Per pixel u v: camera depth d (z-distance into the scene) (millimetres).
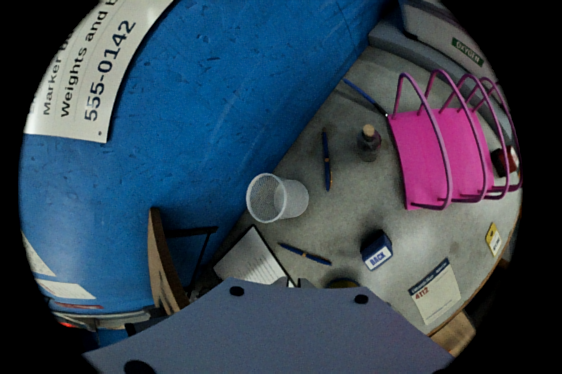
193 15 60
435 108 126
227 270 429
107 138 90
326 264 248
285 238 318
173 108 134
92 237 121
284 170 333
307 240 286
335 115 266
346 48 190
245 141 244
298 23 119
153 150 150
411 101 161
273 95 207
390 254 136
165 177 188
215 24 83
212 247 444
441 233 123
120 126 98
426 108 66
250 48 129
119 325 447
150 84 95
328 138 275
